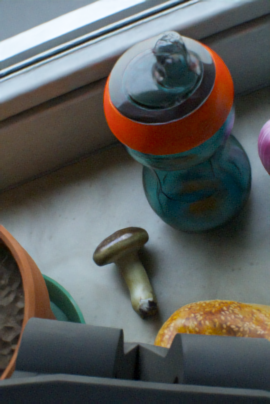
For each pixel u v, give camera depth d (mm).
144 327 394
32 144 430
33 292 298
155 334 390
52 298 406
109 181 447
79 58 395
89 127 434
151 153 313
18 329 314
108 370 121
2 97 396
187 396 82
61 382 81
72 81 399
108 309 404
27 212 451
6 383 82
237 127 443
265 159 379
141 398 82
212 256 405
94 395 82
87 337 125
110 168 451
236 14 391
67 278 421
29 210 451
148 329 393
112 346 124
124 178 445
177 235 417
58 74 393
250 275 393
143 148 312
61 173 459
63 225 439
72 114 417
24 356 121
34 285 301
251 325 348
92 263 421
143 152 315
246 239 404
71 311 390
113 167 451
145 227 424
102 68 397
